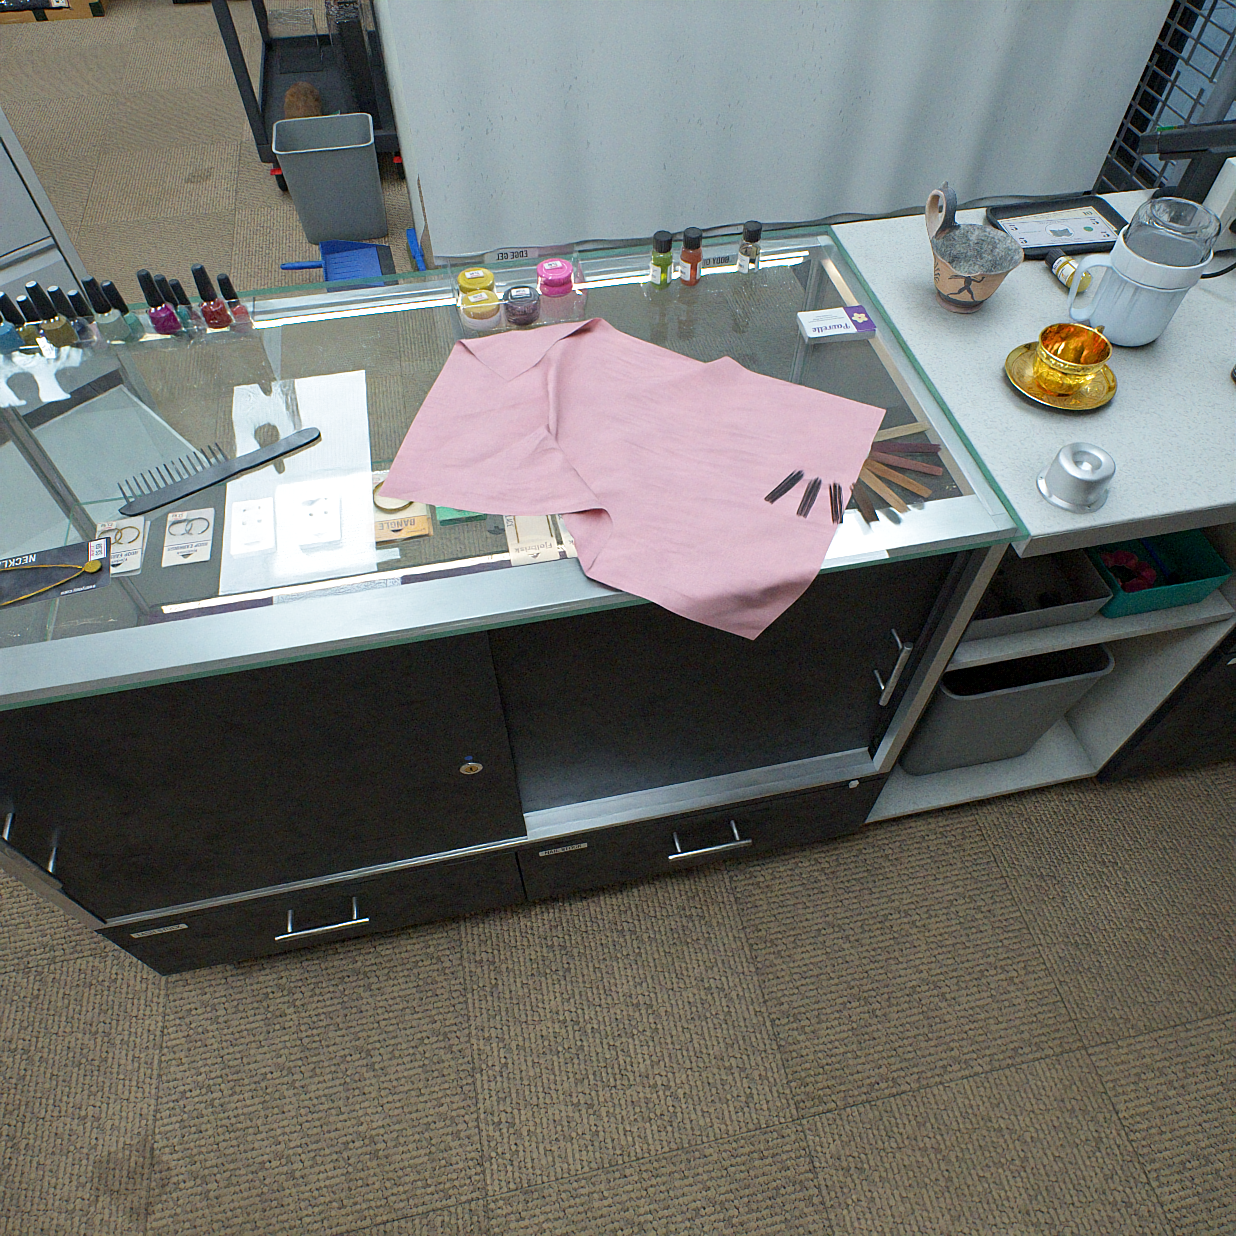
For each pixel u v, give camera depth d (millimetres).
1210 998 1537
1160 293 1056
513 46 1321
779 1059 1476
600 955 1575
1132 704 1535
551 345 1106
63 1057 1472
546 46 1325
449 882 1394
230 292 1077
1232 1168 1387
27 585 892
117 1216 1342
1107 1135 1413
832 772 1409
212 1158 1387
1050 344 1084
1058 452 959
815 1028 1505
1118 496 976
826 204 1618
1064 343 1083
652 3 1306
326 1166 1382
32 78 3654
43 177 3178
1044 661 1610
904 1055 1481
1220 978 1557
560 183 1492
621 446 1018
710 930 1602
